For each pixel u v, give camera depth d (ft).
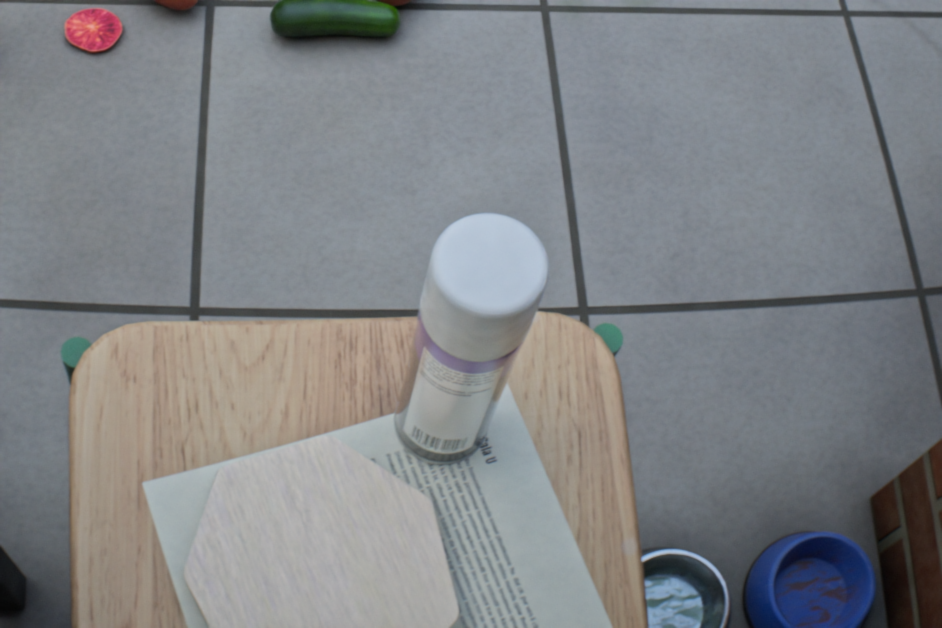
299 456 2.397
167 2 4.913
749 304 4.338
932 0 5.279
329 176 4.590
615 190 4.613
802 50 5.065
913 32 5.159
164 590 2.250
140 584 2.253
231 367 2.559
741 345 4.236
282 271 4.342
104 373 2.530
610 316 4.293
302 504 2.334
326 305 4.271
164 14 5.002
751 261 4.447
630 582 2.301
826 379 4.156
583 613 2.258
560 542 2.352
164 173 4.557
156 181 4.534
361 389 2.546
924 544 3.419
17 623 3.492
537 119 4.792
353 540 2.293
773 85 4.947
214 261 4.350
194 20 4.992
